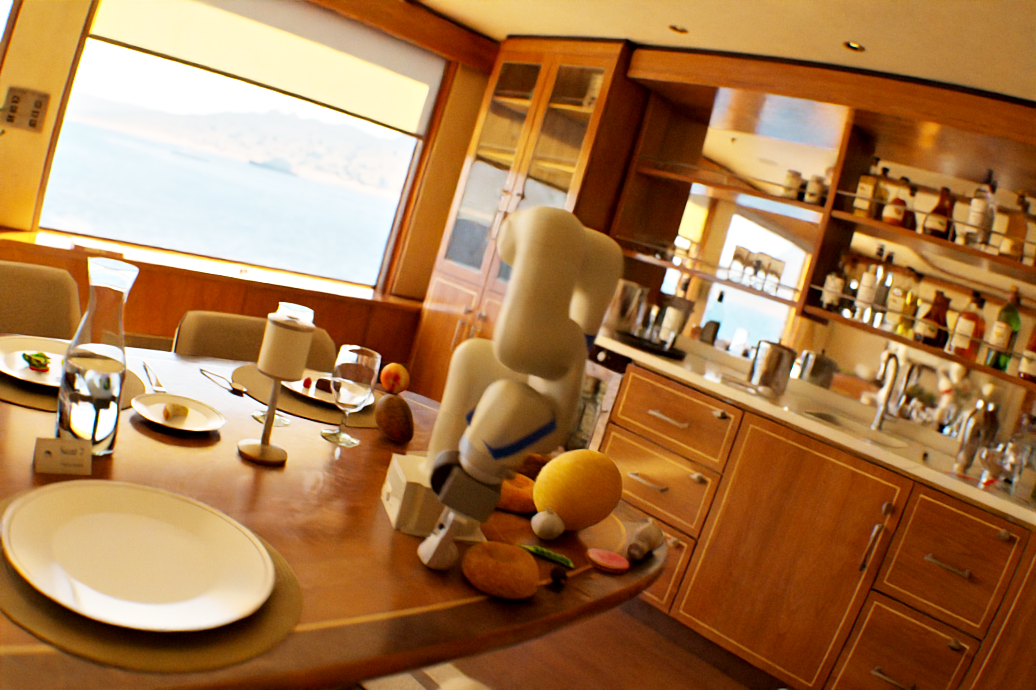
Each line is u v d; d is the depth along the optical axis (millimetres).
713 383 2473
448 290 3721
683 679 2290
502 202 3528
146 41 2758
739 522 2369
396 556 974
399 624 806
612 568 1124
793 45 2503
